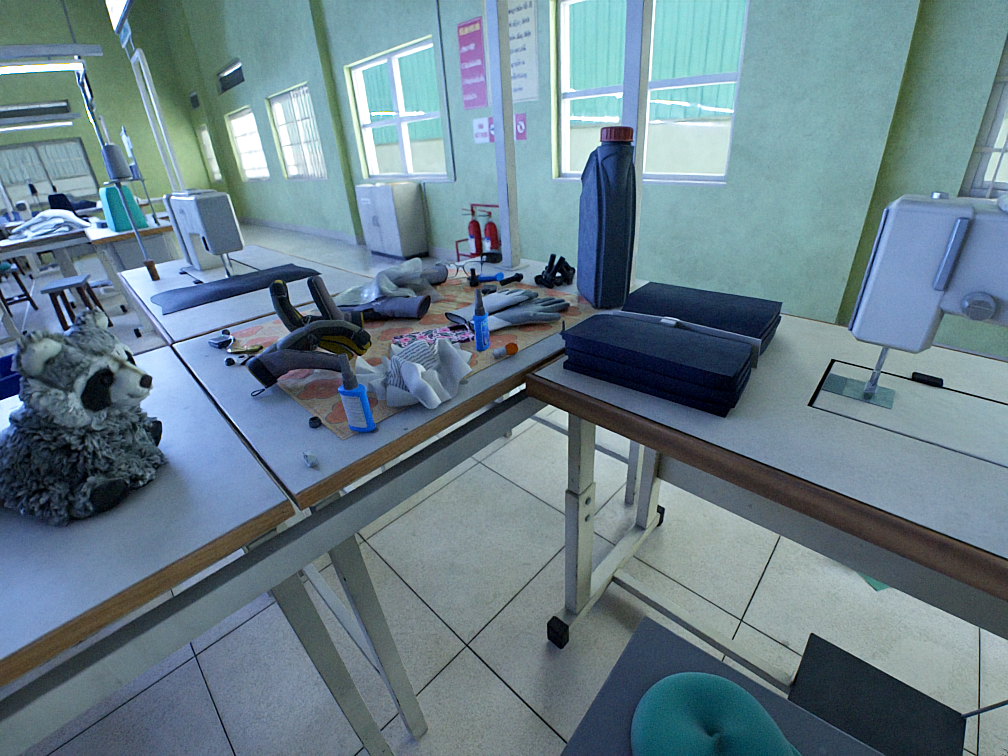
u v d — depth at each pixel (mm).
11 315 3808
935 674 906
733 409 577
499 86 1063
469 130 3806
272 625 1090
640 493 1211
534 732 867
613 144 798
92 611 341
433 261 4697
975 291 444
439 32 3568
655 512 1275
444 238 4651
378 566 1249
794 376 650
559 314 876
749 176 2480
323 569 1245
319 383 689
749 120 2363
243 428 583
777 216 2464
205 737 858
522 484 1538
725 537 1291
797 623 1042
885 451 486
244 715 899
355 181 5437
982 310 430
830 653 887
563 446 1722
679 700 495
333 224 6313
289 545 478
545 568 1225
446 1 3410
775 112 2264
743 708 466
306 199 6626
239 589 445
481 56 3400
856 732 766
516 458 1667
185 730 868
